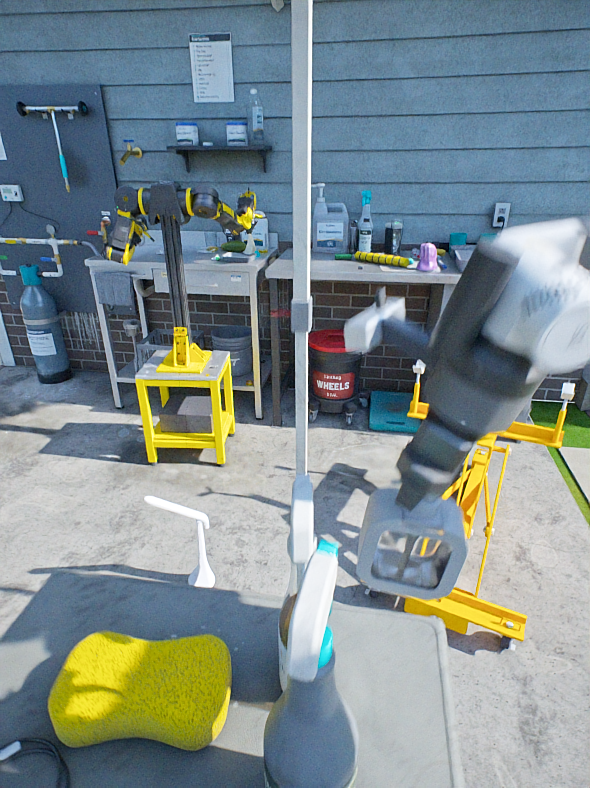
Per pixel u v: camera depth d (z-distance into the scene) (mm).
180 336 2244
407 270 2277
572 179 2485
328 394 2702
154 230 2931
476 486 2088
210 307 3096
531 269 387
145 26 2513
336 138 2579
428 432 473
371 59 2413
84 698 559
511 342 398
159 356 2392
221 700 563
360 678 641
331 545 423
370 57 2410
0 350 3484
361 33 2373
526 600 1672
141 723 558
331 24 2380
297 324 1075
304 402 1165
